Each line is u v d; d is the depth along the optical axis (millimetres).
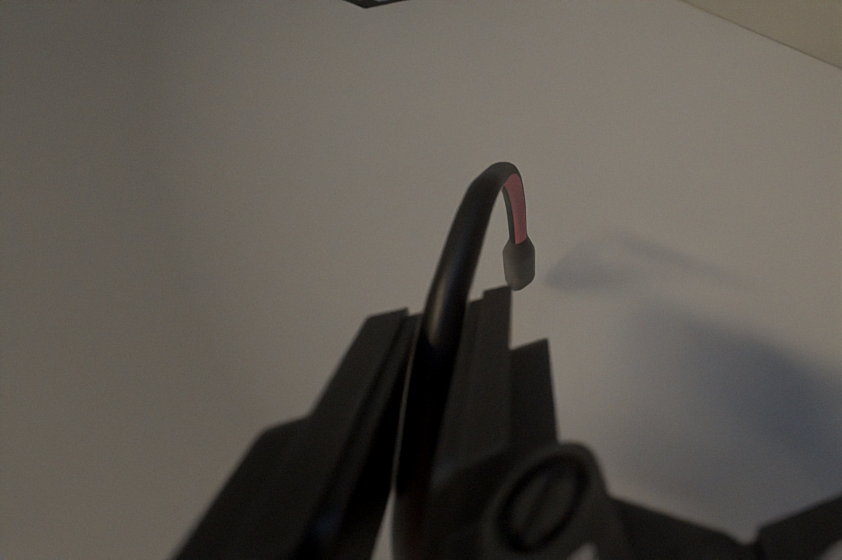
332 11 326
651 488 156
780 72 569
